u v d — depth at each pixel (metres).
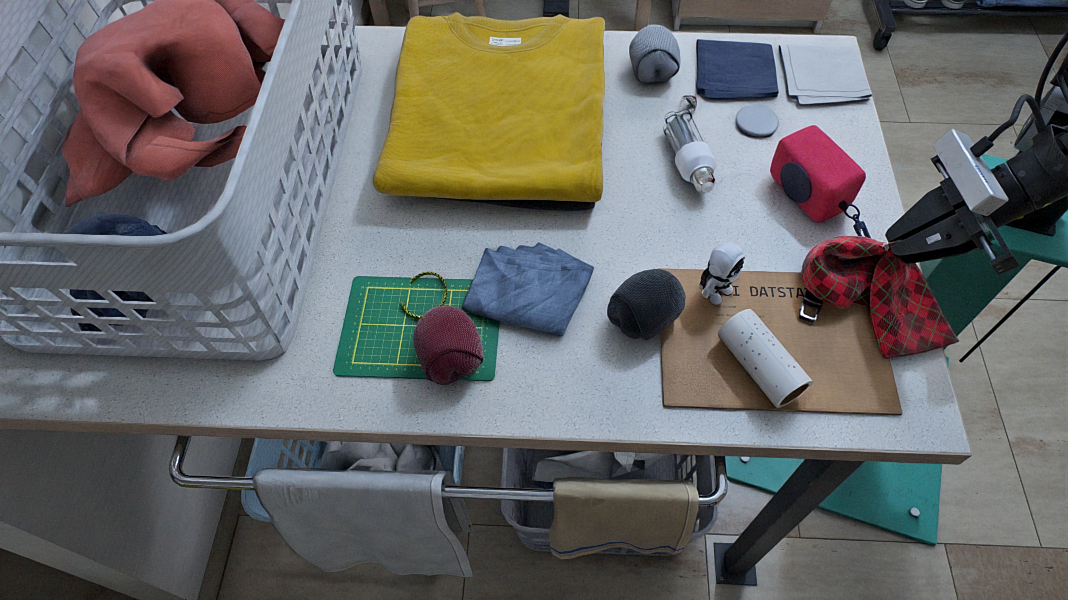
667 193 0.939
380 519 0.800
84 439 1.030
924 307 0.835
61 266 0.631
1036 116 0.712
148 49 0.834
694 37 1.100
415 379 0.802
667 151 0.978
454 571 0.976
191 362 0.816
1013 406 1.638
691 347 0.815
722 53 1.070
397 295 0.858
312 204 0.863
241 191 0.640
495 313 0.826
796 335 0.822
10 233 0.587
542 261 0.864
